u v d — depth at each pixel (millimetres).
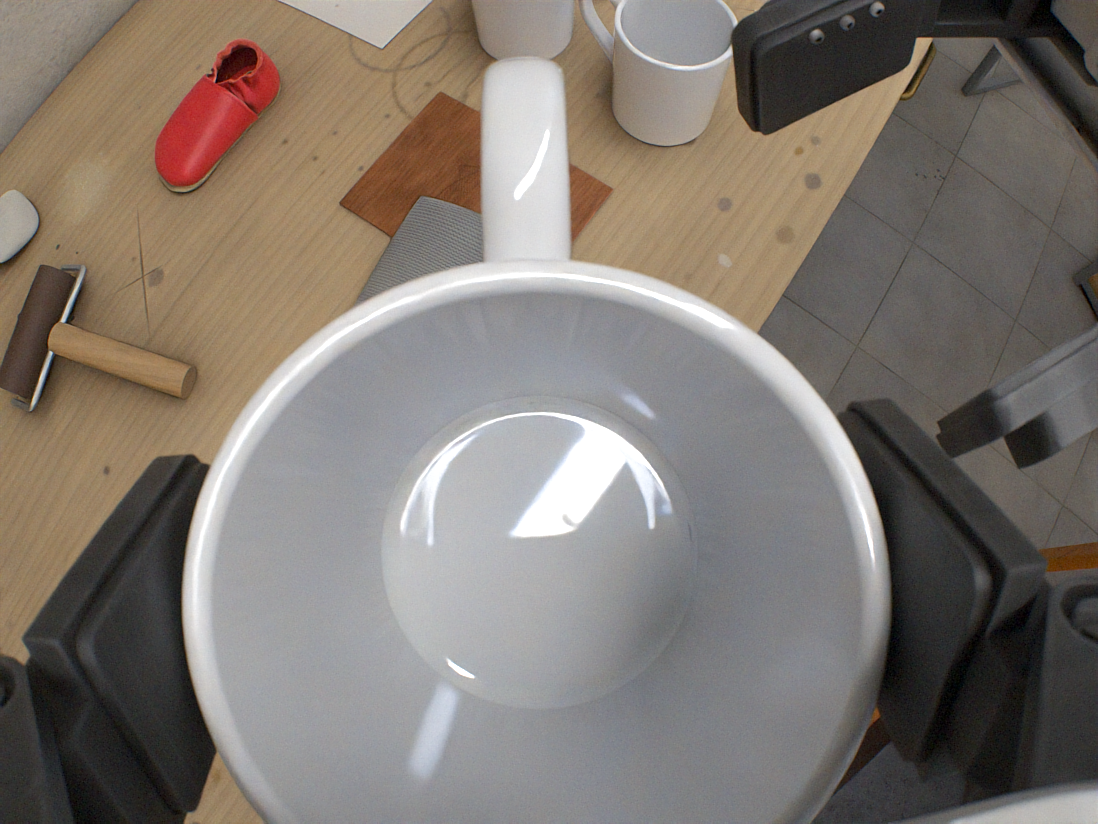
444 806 102
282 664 96
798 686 91
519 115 83
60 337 454
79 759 56
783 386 78
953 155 1509
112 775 60
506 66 88
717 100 489
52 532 467
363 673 125
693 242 500
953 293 1432
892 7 108
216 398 485
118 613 65
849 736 75
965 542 63
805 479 87
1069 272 1437
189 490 86
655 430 149
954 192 1487
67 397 490
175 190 517
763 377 79
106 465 477
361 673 124
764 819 77
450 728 133
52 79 556
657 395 121
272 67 514
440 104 530
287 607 103
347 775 94
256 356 491
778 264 495
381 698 124
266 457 84
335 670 114
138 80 555
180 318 500
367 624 139
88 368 494
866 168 1503
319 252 507
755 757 91
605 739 132
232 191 522
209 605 78
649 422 146
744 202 506
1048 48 124
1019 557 58
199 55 557
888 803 921
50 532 467
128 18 576
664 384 111
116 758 62
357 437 114
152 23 571
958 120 1532
